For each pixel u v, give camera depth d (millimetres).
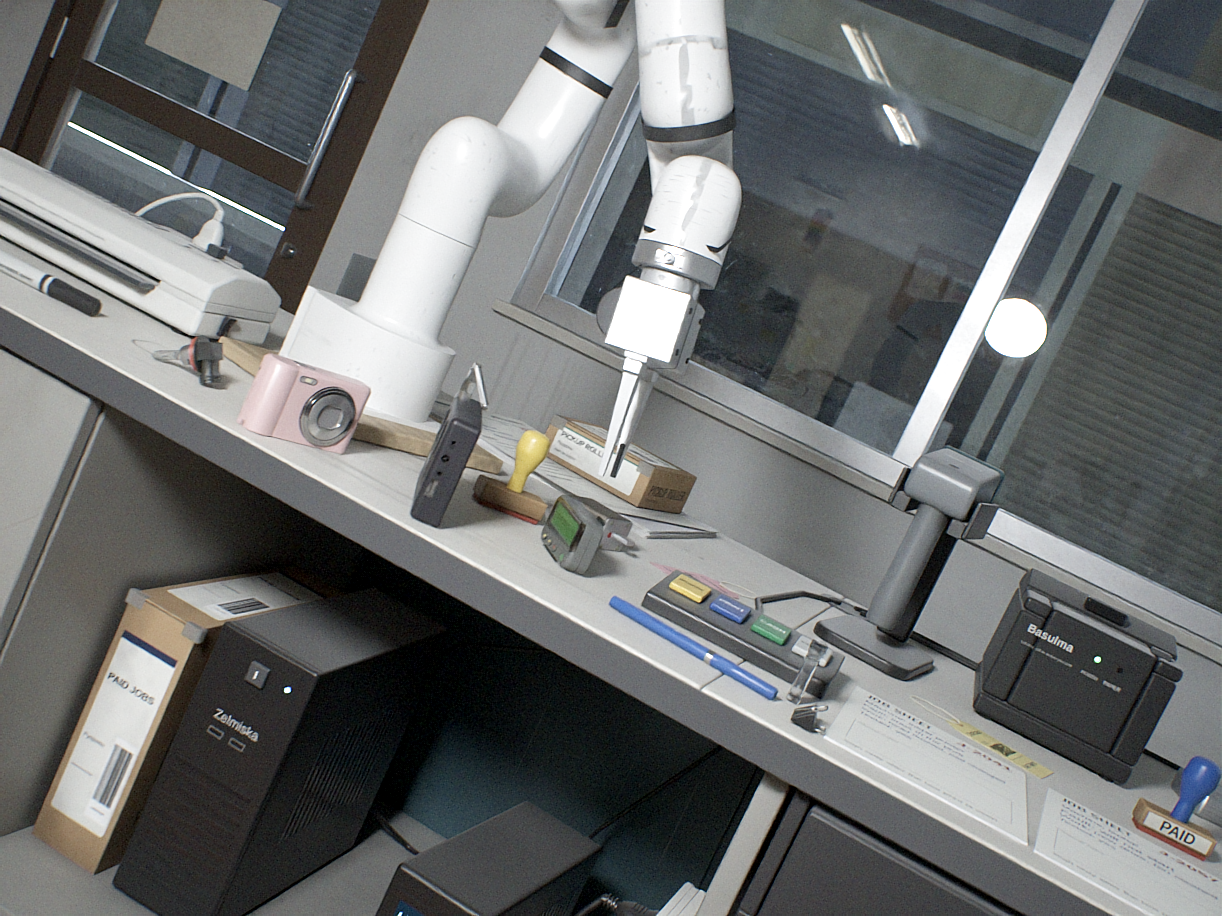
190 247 1431
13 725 1264
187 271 1375
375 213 3196
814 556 2898
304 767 1337
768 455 2928
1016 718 1312
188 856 1297
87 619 1293
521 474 1256
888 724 1128
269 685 1276
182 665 1305
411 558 1061
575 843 1456
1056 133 2798
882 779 973
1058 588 1393
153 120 3386
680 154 1345
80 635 1295
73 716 1345
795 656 1139
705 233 1271
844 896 971
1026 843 973
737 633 1135
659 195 1282
